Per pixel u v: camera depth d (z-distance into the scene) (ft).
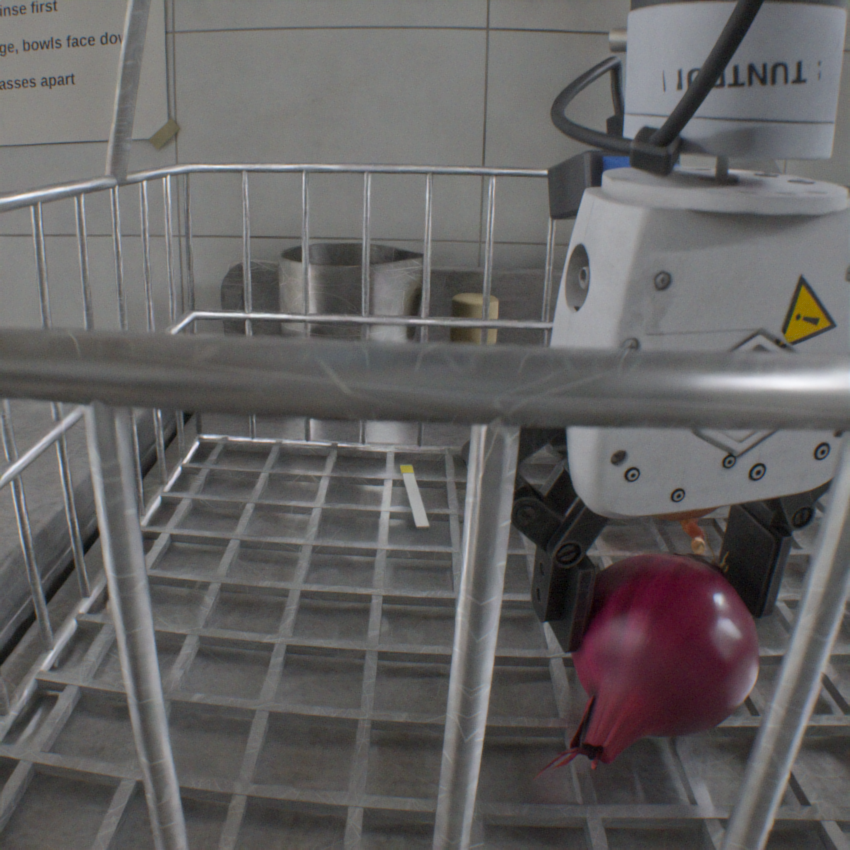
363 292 1.526
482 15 2.030
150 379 0.218
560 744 0.810
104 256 2.344
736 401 0.202
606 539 1.271
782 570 0.779
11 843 0.659
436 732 0.819
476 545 0.229
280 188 2.227
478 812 0.686
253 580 1.106
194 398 0.221
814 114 0.560
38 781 0.739
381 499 1.433
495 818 0.684
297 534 1.302
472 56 2.065
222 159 2.220
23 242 2.360
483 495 0.223
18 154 2.279
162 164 2.243
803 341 0.636
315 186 2.215
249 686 0.916
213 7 2.097
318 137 2.174
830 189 0.609
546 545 0.755
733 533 0.855
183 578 1.105
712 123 0.577
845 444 0.216
